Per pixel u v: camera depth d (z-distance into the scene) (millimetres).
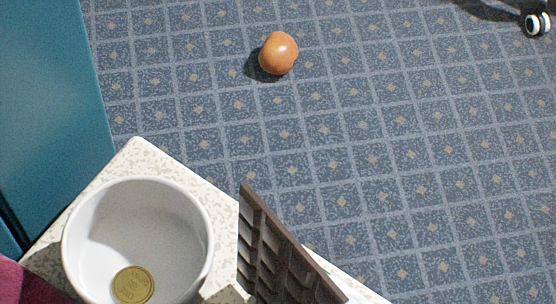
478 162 1509
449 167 1500
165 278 434
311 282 327
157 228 449
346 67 1605
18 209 455
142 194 442
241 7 1670
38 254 441
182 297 393
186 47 1607
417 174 1488
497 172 1500
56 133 446
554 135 1553
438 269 1391
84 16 1635
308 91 1569
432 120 1552
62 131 452
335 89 1576
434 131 1539
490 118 1564
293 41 1551
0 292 412
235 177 1461
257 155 1488
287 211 1432
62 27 391
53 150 454
